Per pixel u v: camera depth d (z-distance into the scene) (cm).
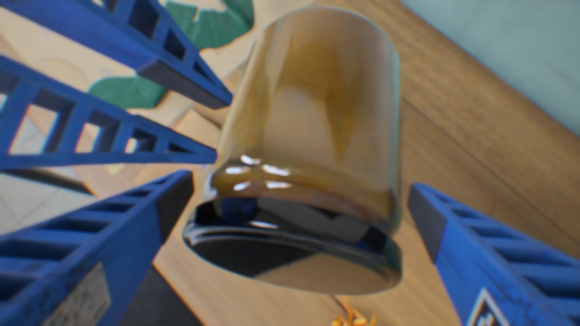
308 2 54.7
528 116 49.3
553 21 40.2
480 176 46.7
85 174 46.2
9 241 6.4
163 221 9.0
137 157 7.9
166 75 9.1
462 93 50.3
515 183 46.4
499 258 6.5
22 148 140.7
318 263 10.0
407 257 43.5
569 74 43.3
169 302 94.8
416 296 42.1
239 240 9.4
